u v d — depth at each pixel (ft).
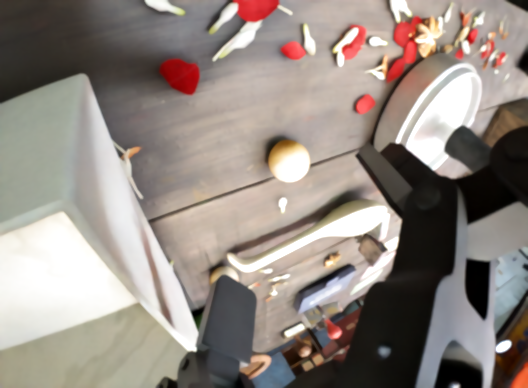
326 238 1.083
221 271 0.787
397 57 0.573
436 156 0.868
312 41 0.442
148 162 0.473
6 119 0.234
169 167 0.504
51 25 0.252
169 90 0.401
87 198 0.188
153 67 0.363
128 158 0.447
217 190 0.609
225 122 0.495
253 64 0.437
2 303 0.478
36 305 0.541
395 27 0.505
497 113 1.147
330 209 0.928
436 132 0.707
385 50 0.541
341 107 0.609
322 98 0.563
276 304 1.380
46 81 0.295
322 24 0.435
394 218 1.359
